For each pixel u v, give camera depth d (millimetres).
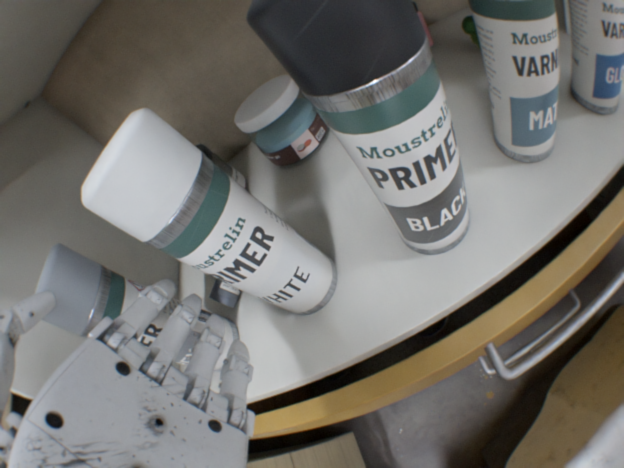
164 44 246
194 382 99
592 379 205
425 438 485
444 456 434
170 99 300
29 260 148
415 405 546
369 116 84
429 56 74
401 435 520
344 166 252
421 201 120
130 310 105
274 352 195
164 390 79
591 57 93
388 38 62
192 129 342
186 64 275
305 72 75
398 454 494
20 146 168
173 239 108
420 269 167
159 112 307
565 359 342
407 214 133
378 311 169
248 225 130
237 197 127
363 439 560
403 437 514
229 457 69
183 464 55
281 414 184
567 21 147
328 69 71
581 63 107
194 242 114
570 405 205
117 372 68
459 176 120
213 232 117
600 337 273
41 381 108
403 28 61
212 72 294
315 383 381
